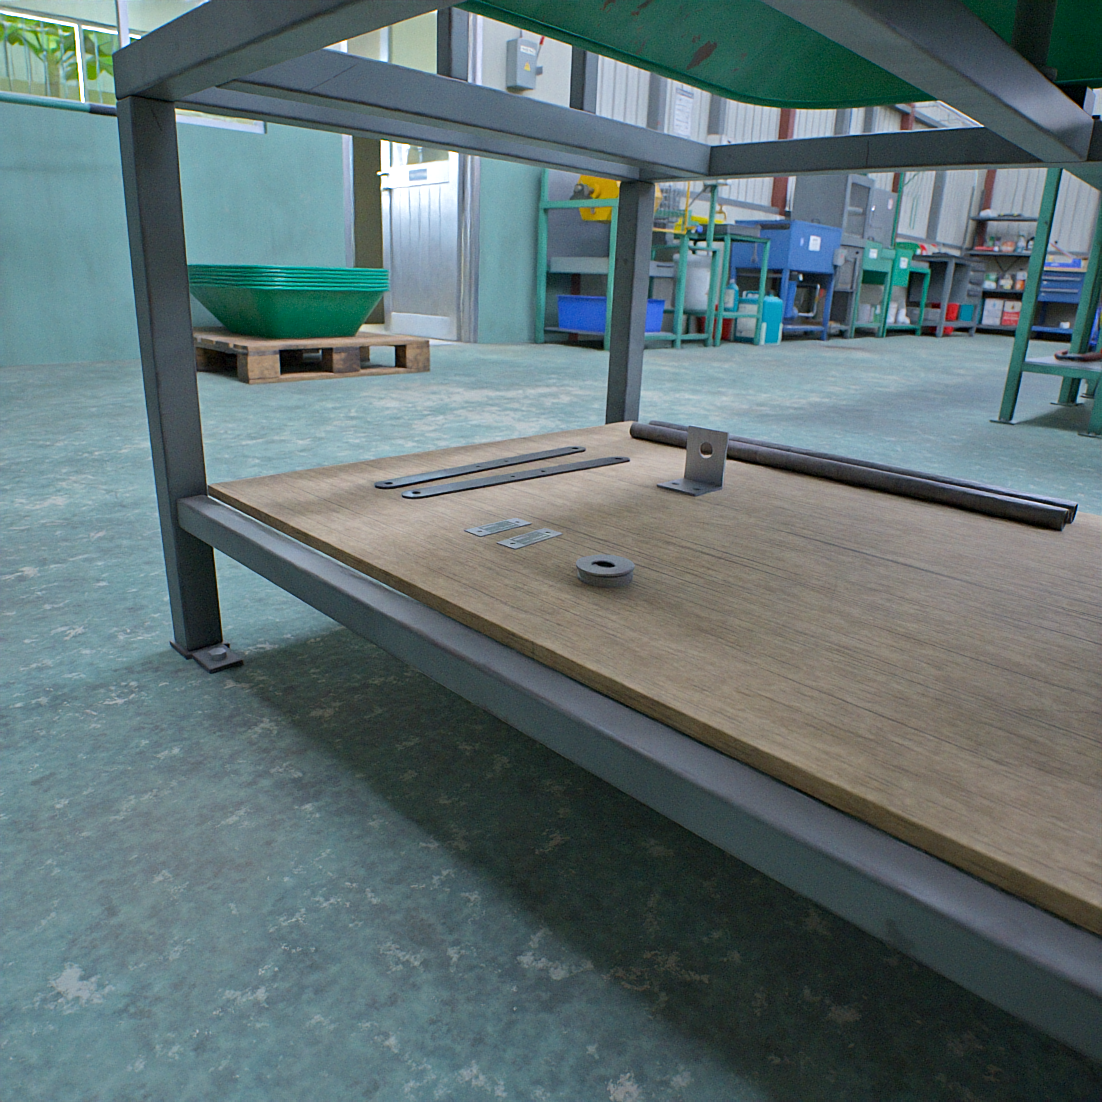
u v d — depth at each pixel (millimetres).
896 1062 419
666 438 1063
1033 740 390
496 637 504
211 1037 417
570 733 426
